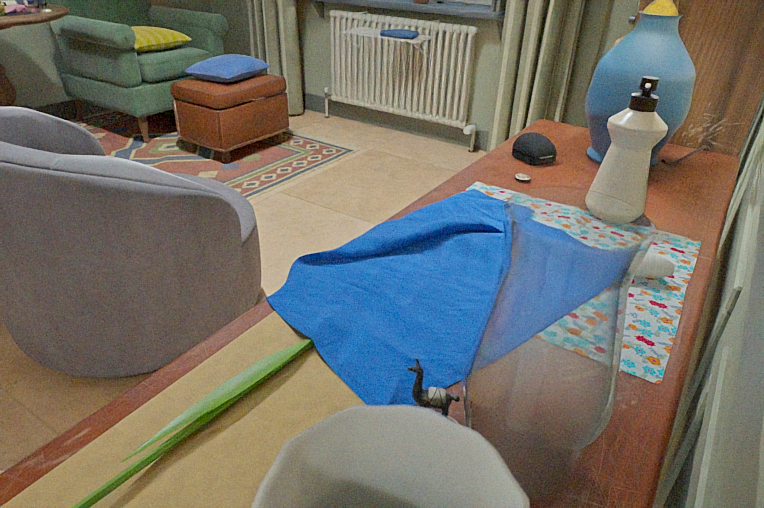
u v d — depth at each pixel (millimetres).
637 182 660
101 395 1475
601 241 644
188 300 1389
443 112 3264
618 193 667
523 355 464
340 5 3428
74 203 1156
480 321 500
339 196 2644
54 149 1676
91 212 1173
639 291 552
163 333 1397
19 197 1141
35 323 1338
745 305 447
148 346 1398
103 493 323
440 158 3144
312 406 405
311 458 185
